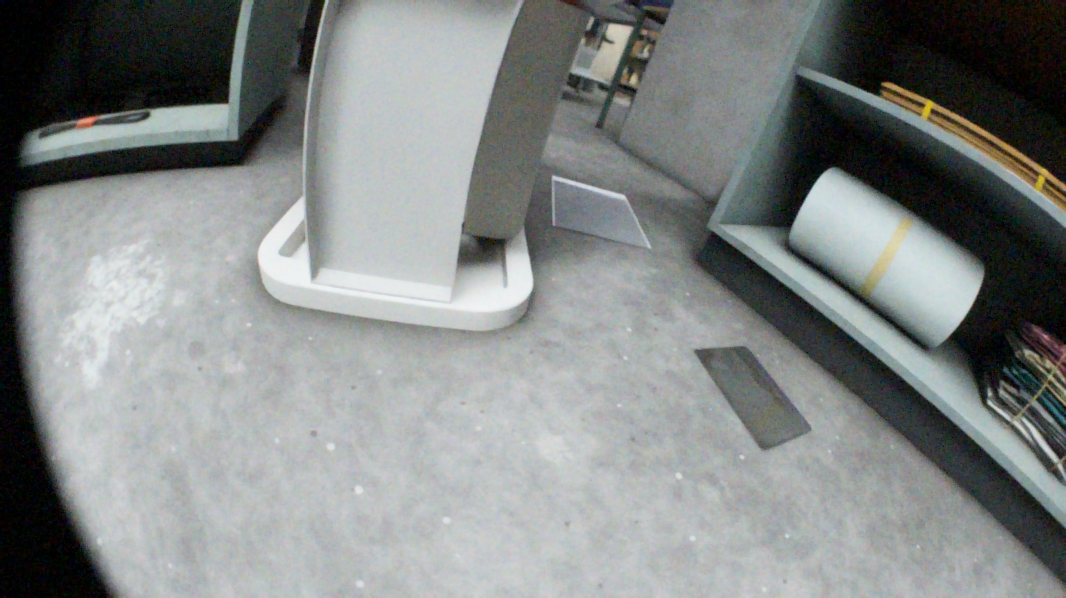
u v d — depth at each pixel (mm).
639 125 1621
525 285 443
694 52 1379
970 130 443
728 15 1247
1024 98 561
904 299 572
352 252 305
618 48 6018
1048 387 356
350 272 314
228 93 413
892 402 511
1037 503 268
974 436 376
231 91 294
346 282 301
